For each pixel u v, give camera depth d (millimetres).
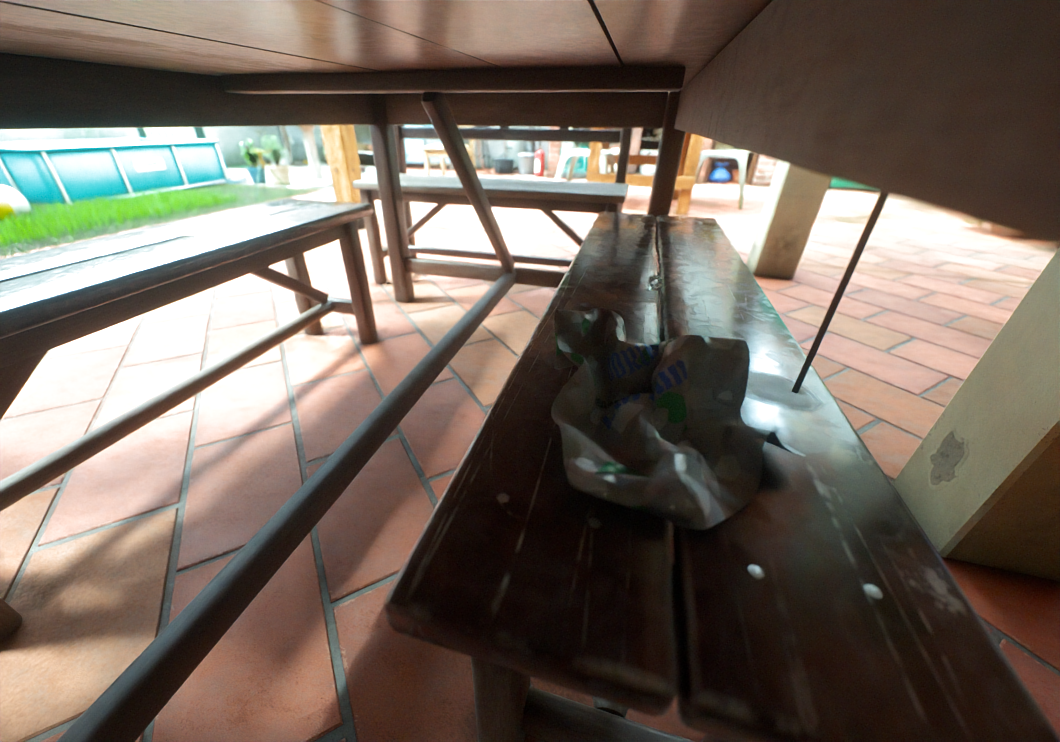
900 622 218
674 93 1156
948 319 1667
